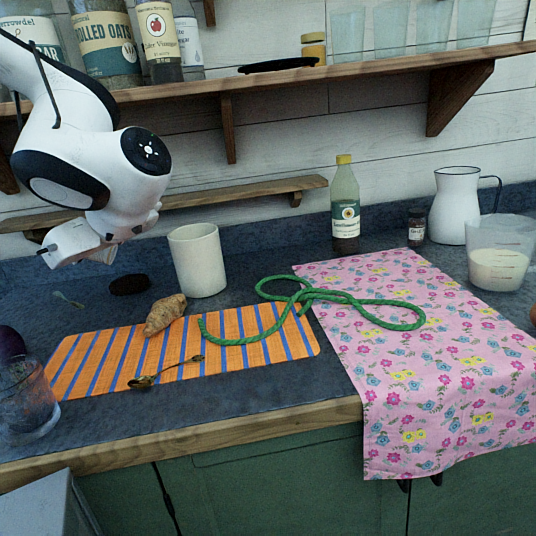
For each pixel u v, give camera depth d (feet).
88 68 2.277
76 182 1.378
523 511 2.444
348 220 3.055
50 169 1.326
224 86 2.155
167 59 2.163
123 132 1.392
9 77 1.415
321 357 1.988
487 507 2.366
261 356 2.041
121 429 1.678
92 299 2.958
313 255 3.274
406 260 2.957
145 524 1.937
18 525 1.310
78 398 1.897
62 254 1.756
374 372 1.831
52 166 1.325
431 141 3.376
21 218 3.020
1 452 1.638
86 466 1.601
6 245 3.216
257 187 3.074
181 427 1.656
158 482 1.827
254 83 2.172
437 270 2.744
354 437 1.911
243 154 3.186
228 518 2.041
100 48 2.195
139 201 1.533
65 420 1.769
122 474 1.761
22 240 3.217
